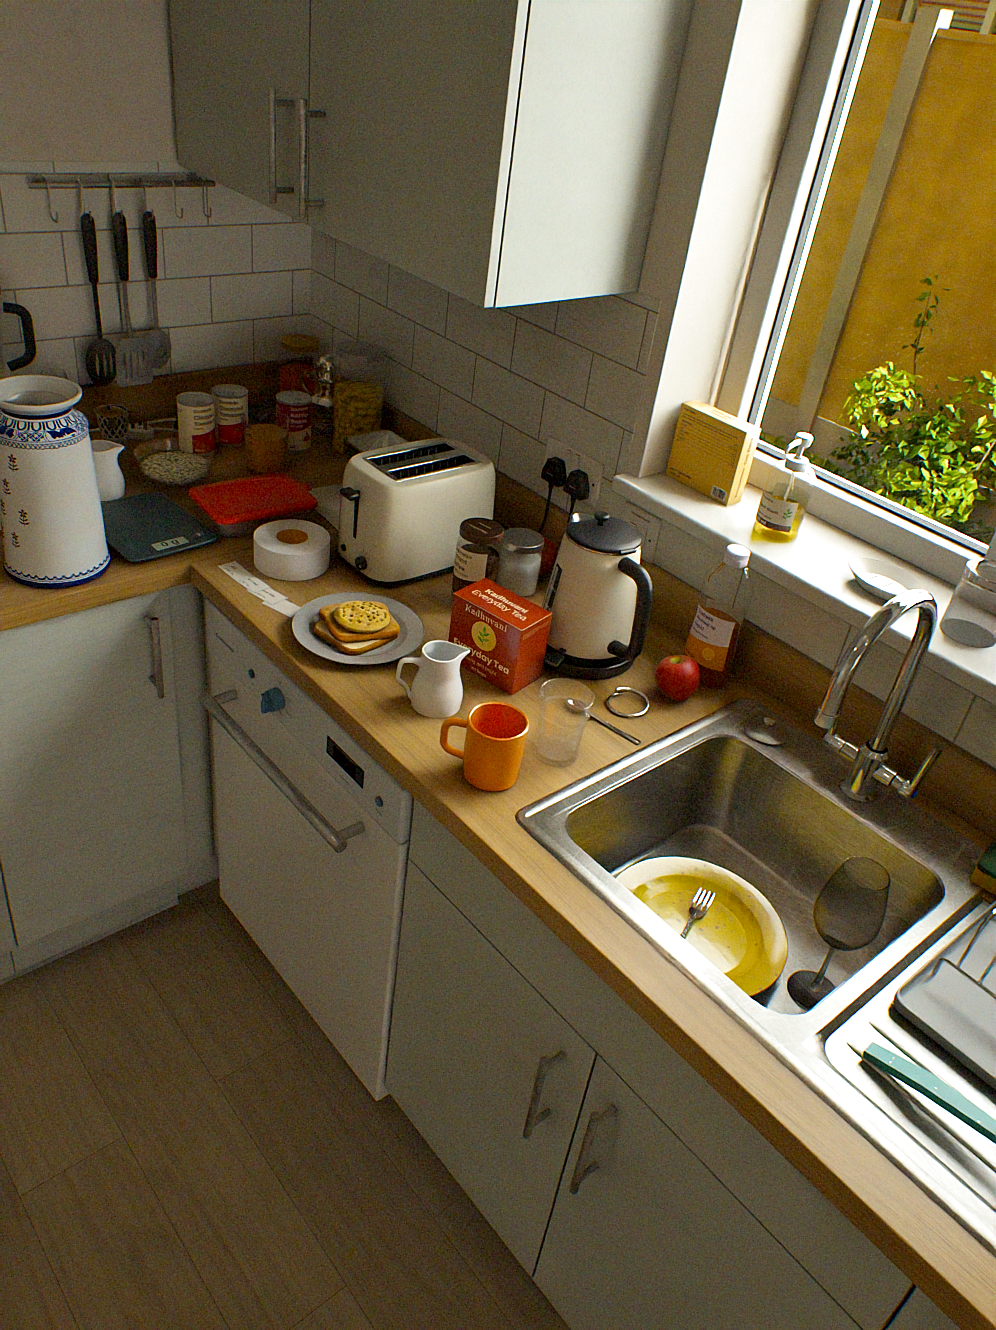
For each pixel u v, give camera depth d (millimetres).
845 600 1479
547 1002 1331
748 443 1646
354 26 1487
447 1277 1727
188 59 1858
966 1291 912
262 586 1730
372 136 1527
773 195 1599
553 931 1234
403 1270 1728
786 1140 1024
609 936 1193
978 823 1433
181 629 1873
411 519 1717
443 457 1796
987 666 1374
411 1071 1721
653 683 1636
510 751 1334
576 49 1333
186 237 2108
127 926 2234
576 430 1830
